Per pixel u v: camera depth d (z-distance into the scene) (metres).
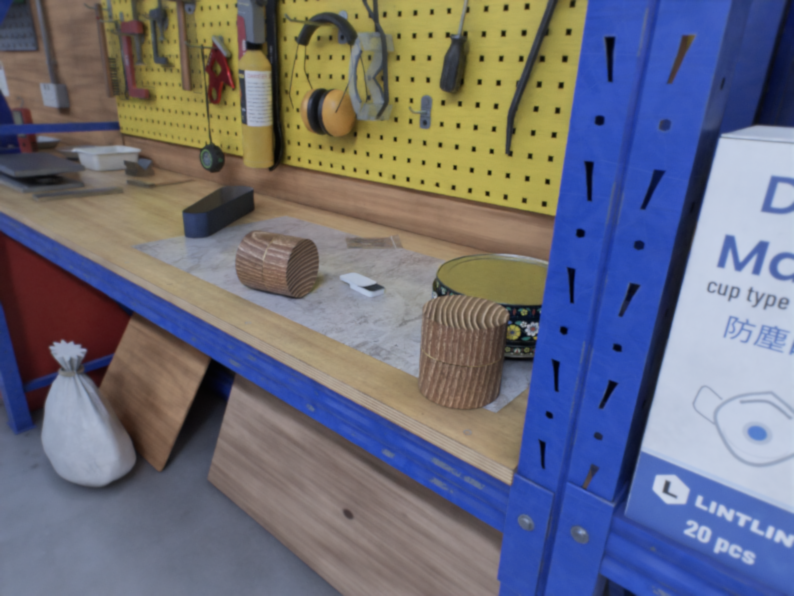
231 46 1.387
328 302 0.795
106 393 2.034
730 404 0.349
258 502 1.575
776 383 0.329
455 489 0.531
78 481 1.625
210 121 1.536
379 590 1.295
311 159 1.302
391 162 1.142
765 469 0.346
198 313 0.768
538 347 0.423
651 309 0.359
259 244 0.782
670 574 0.401
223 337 0.757
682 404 0.368
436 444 0.519
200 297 0.797
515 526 0.484
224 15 1.372
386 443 0.578
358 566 1.339
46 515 1.569
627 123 0.339
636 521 0.414
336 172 1.257
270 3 1.230
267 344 0.670
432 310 0.553
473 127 0.993
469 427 0.521
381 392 0.573
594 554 0.436
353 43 1.067
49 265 1.941
